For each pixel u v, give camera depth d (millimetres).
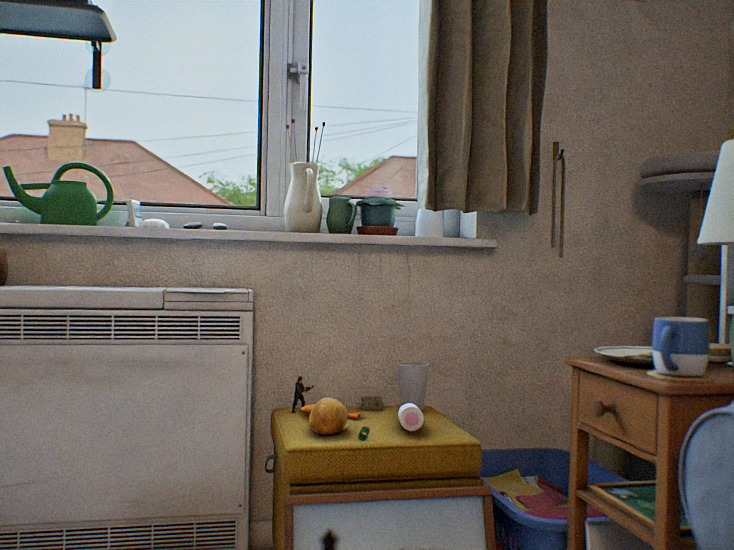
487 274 1986
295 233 1809
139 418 1624
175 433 1642
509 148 1882
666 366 1086
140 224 1763
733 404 1045
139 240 1784
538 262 2018
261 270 1851
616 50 2057
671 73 2097
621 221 2072
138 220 1828
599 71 2047
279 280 1861
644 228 2088
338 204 1879
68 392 1590
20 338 1571
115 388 1611
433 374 1958
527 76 1826
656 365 1125
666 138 2098
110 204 1799
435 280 1953
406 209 2094
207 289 1700
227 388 1665
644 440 1127
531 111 1816
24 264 1727
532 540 1440
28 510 1577
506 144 1893
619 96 2062
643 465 2104
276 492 1686
